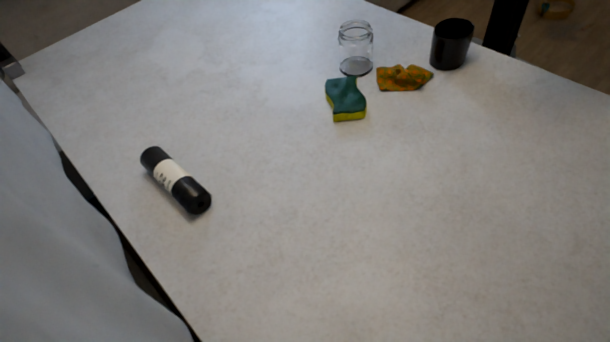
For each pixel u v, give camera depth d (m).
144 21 1.096
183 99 0.859
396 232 0.596
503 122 0.707
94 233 0.551
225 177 0.705
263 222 0.636
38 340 0.179
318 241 0.602
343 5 1.022
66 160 1.373
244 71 0.895
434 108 0.749
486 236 0.574
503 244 0.563
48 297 0.248
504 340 0.486
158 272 0.602
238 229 0.633
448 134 0.705
